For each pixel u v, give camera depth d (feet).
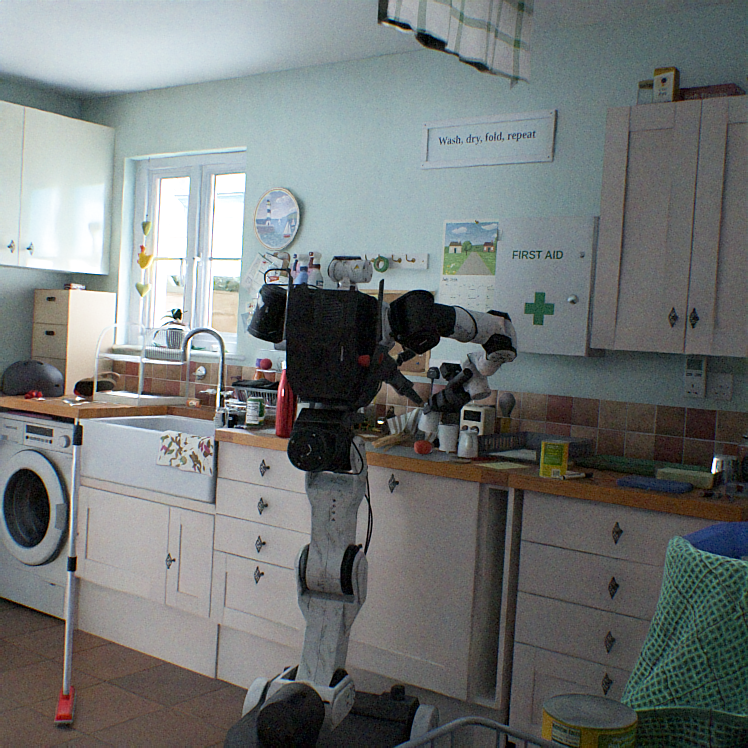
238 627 11.715
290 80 13.976
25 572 14.531
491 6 5.250
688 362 10.431
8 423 14.753
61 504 13.804
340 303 8.703
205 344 15.359
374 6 11.071
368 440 11.565
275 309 9.408
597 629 9.005
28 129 14.985
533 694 9.413
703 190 9.665
